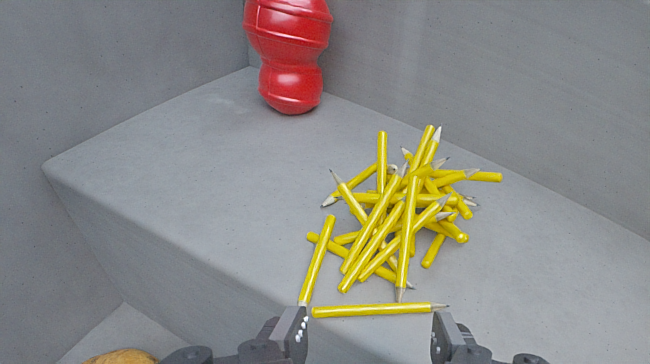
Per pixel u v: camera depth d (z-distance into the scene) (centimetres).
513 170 37.6
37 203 26.4
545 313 28.3
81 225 29.3
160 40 28.9
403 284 25.0
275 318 14.7
